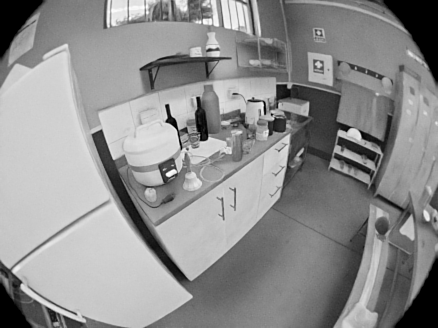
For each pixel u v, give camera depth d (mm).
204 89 1023
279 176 1377
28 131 131
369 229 700
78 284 277
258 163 986
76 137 225
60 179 219
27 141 135
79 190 260
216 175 755
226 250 1176
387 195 1158
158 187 718
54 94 155
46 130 167
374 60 829
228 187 843
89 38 431
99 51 524
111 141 812
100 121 718
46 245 198
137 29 599
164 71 870
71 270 259
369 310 232
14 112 85
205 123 1006
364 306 268
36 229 172
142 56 723
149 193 602
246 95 1492
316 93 1889
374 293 306
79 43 403
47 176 192
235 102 1423
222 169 791
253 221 1327
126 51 639
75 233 267
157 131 642
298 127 1364
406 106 569
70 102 190
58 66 134
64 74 154
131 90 782
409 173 767
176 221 662
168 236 659
